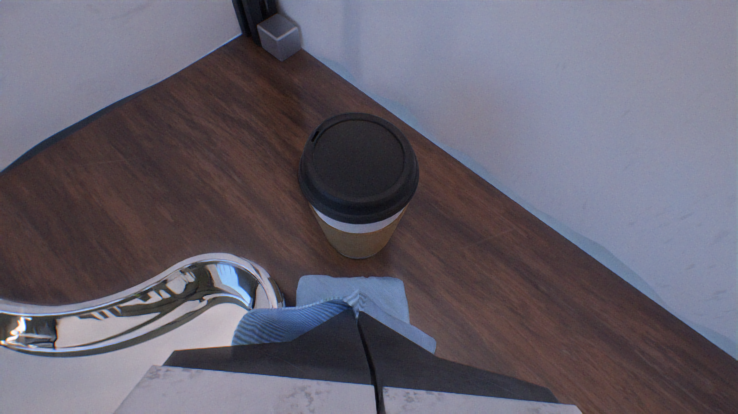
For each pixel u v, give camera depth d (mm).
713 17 154
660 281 271
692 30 161
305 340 87
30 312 218
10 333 234
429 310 264
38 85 284
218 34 366
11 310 218
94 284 260
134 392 55
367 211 185
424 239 289
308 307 129
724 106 174
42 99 292
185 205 292
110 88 324
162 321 246
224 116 334
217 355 70
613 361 254
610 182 244
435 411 62
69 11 267
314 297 255
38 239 273
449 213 300
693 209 221
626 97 198
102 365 236
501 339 257
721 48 160
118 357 239
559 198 283
